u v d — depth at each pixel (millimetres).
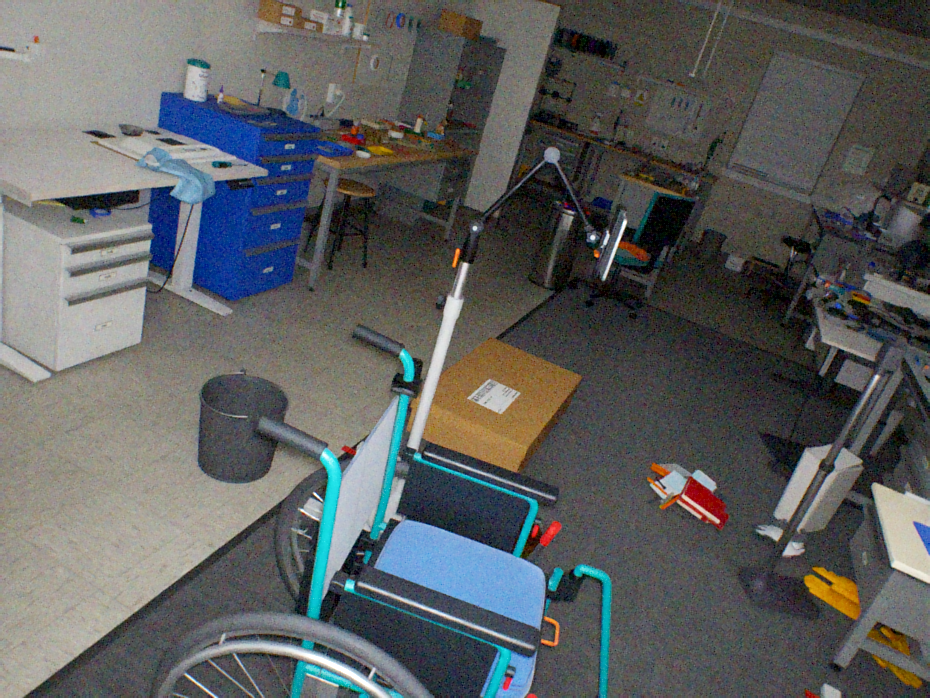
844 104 7245
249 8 3713
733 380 4616
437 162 4899
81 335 2668
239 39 3737
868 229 6474
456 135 6408
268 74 4053
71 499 2109
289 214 3729
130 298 2824
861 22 6983
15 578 1810
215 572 2012
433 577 1459
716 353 5021
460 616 1164
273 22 3684
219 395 2470
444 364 3650
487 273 5238
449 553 1540
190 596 1913
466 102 6290
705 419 3926
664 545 2735
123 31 3086
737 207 7891
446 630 1199
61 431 2371
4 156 2452
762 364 5082
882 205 7338
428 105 5496
